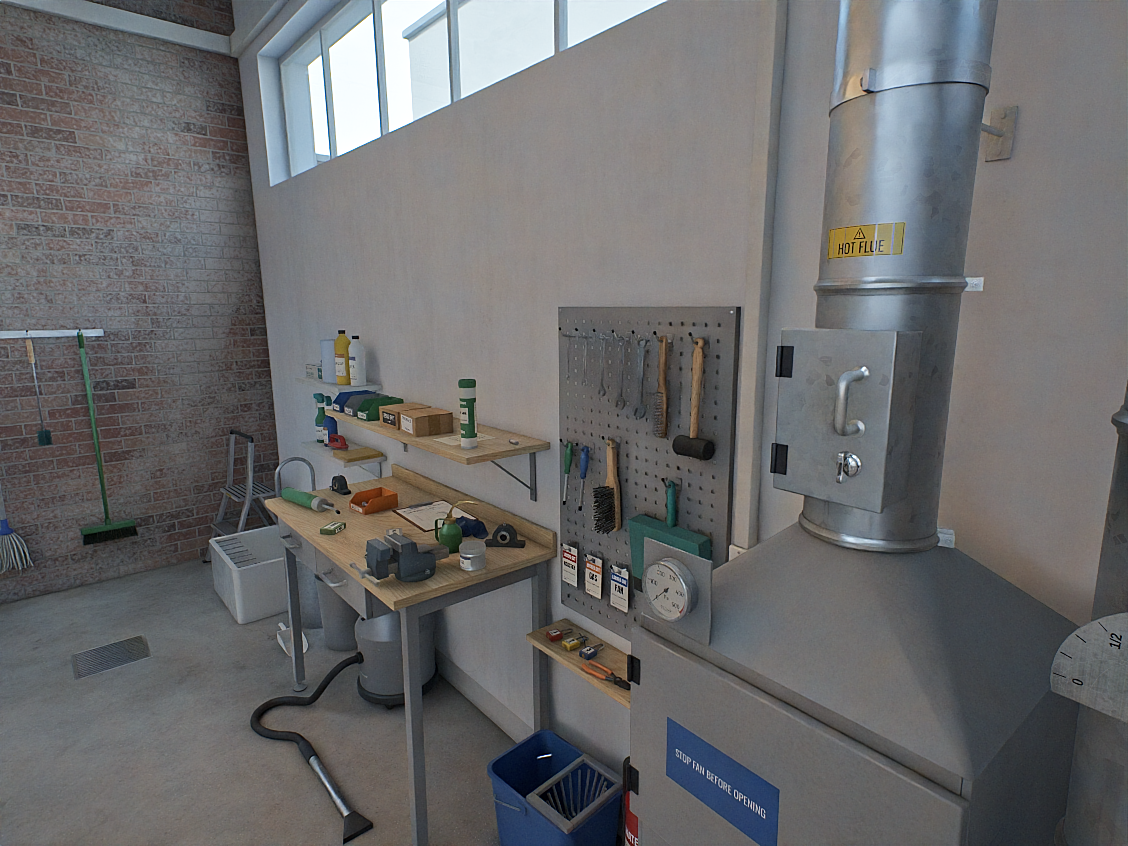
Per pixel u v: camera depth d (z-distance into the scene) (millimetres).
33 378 3784
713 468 1614
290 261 3961
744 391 1494
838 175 869
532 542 2256
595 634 2100
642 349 1708
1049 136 1048
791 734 817
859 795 756
